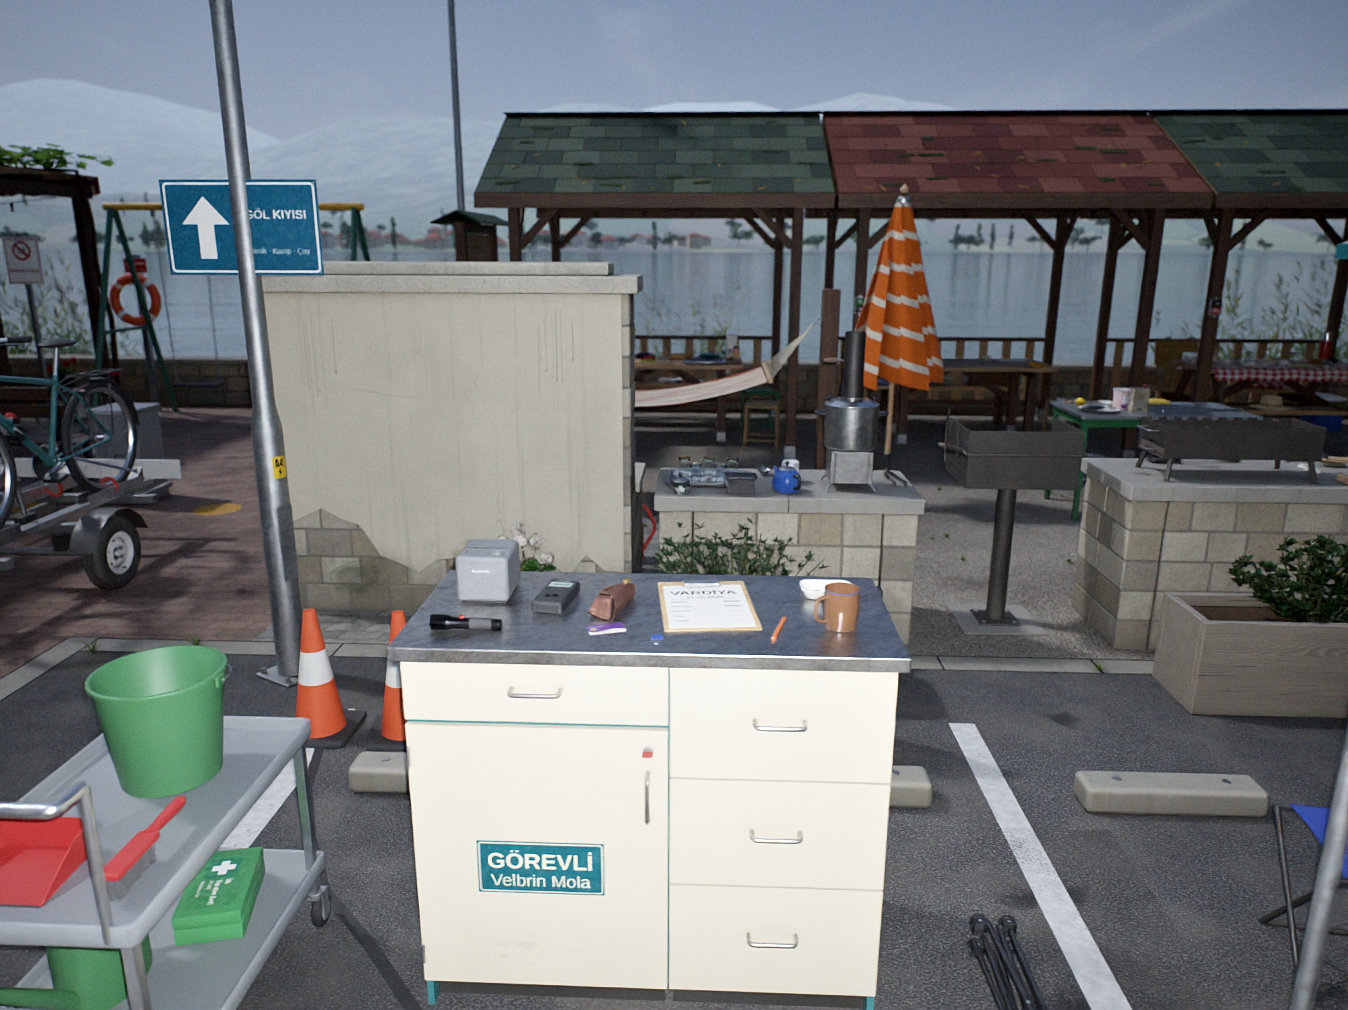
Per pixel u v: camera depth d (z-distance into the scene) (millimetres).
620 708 2102
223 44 3502
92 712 3835
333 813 3154
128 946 1721
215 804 2152
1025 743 3611
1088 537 4766
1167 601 4041
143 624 4731
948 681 4127
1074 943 2569
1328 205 7396
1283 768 3441
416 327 4512
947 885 2803
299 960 2504
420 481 4708
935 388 9869
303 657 3573
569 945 2270
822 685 2065
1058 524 6483
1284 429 4246
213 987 2148
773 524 4384
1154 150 7999
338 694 3685
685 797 2152
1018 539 6146
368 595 4886
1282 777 3382
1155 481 4322
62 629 4667
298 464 4715
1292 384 9132
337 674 4181
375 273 4471
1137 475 4436
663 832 2178
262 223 3676
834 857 2174
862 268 7959
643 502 7021
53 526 5153
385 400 4611
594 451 4627
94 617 4819
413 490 4722
